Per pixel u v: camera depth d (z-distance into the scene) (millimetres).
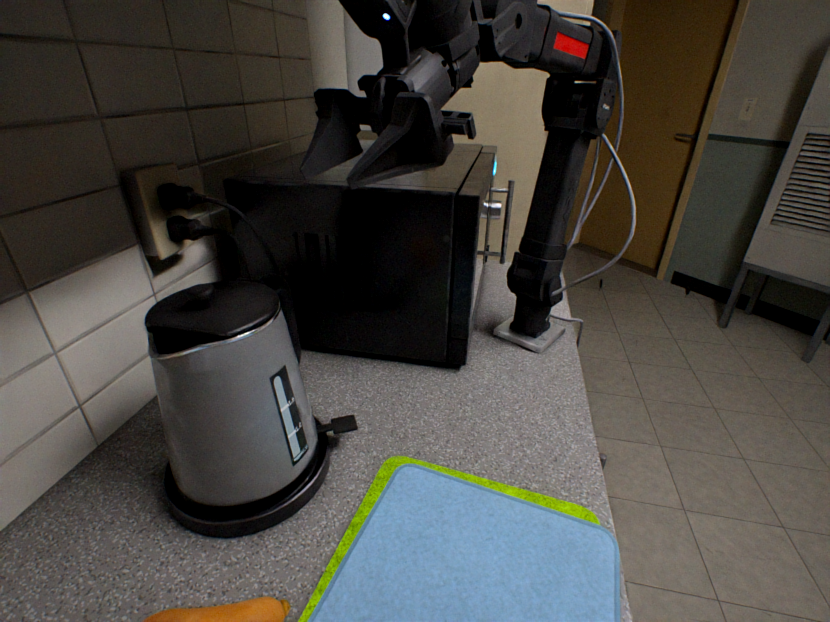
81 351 508
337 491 489
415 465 516
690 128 2935
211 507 434
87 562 416
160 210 563
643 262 3457
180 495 456
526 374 684
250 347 387
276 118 864
